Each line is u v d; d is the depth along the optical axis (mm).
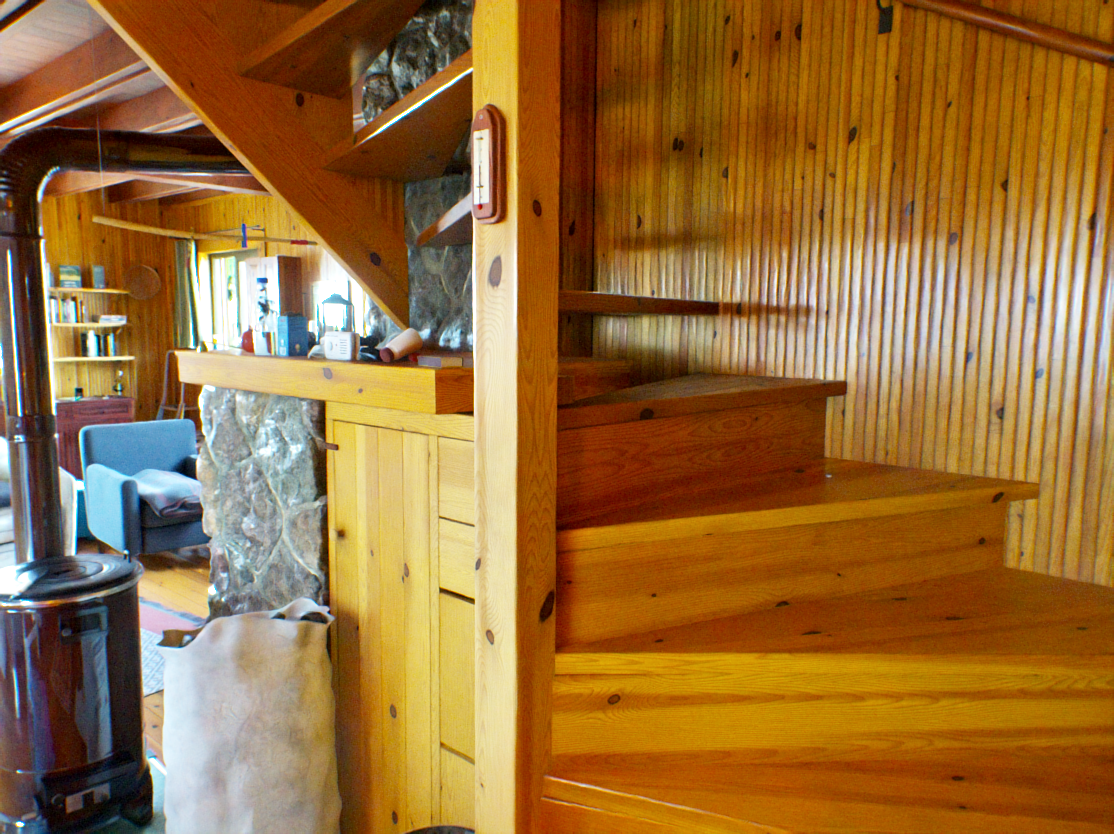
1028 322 2108
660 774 1599
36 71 4134
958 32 2161
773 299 2565
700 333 2749
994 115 2121
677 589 1729
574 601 1620
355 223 2849
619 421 1735
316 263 6385
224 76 2479
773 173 2534
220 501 2757
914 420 2314
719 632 1703
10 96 4417
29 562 2523
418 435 2064
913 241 2276
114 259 7723
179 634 2136
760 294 2594
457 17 2756
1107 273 1991
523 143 1405
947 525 2080
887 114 2294
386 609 2218
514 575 1488
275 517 2523
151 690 3481
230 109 2500
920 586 2015
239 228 6901
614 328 2988
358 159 2554
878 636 1693
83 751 2343
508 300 1438
